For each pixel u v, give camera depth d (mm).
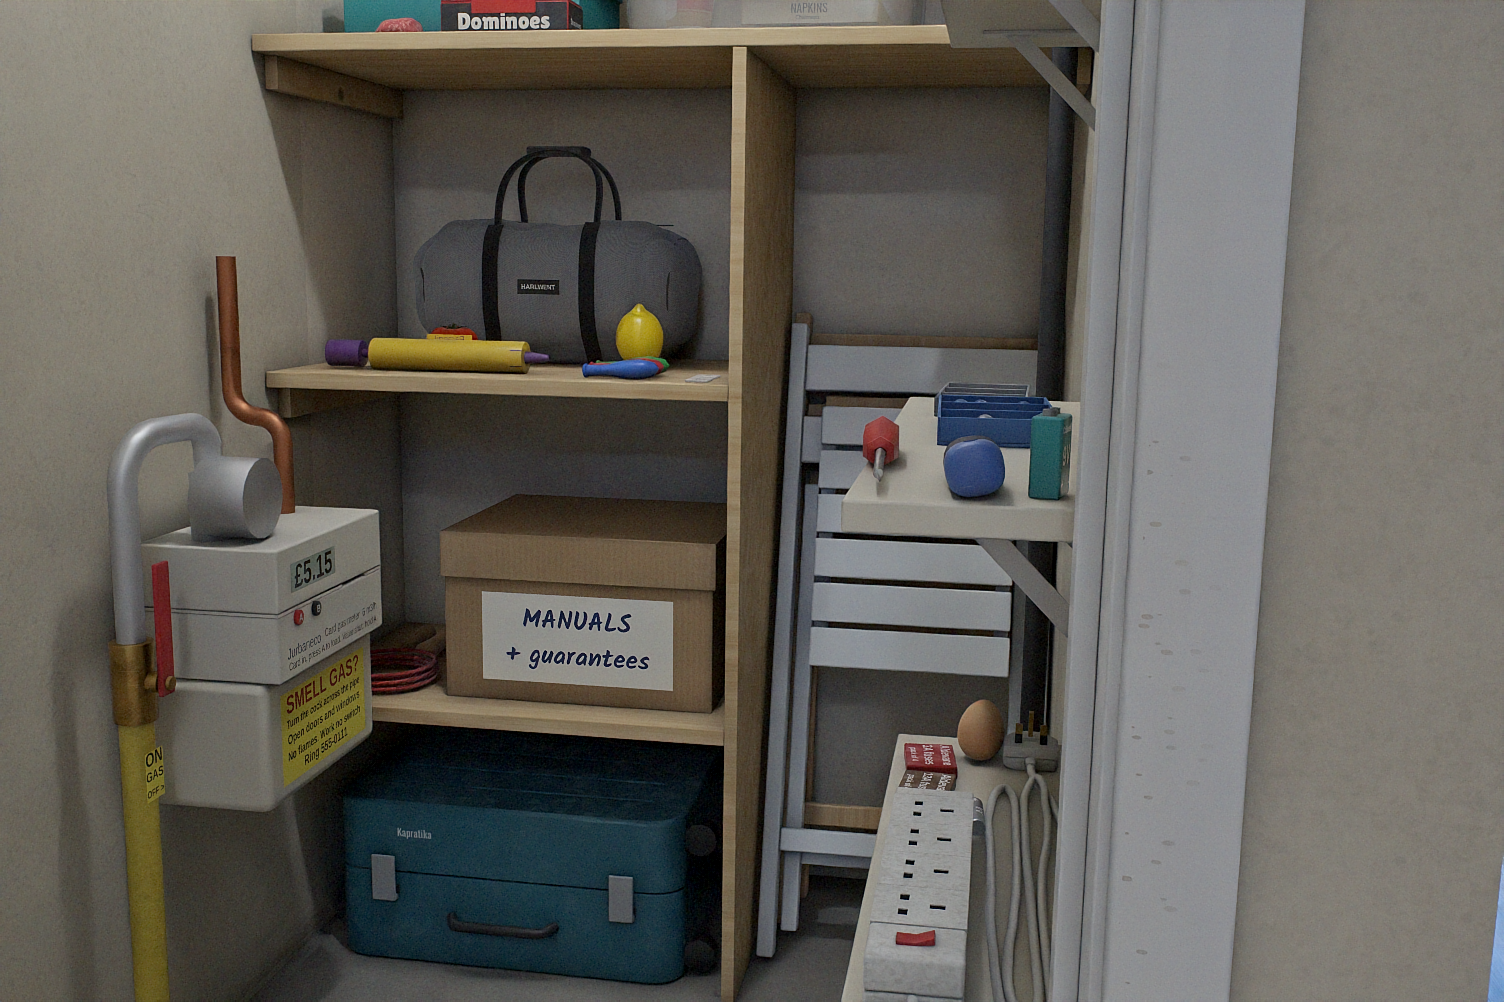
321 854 1988
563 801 1884
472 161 2105
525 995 1825
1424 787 585
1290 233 560
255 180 1735
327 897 2013
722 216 2055
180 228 1581
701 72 1846
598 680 1827
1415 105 545
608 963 1858
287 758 1518
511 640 1839
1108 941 610
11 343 1318
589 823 1831
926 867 1007
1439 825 587
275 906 1863
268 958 1851
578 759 2038
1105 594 618
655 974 1851
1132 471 585
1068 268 1943
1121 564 592
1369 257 556
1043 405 1096
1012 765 1308
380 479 2128
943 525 763
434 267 1921
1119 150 607
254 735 1475
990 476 763
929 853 1031
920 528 765
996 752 1324
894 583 1981
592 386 1705
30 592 1359
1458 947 594
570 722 1780
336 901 2042
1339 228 556
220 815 1718
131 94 1482
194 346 1619
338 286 1965
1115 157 608
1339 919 600
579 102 2063
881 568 1924
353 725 1675
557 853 1845
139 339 1514
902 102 1986
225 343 1625
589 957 1862
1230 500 566
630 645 1812
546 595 1821
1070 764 654
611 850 1831
